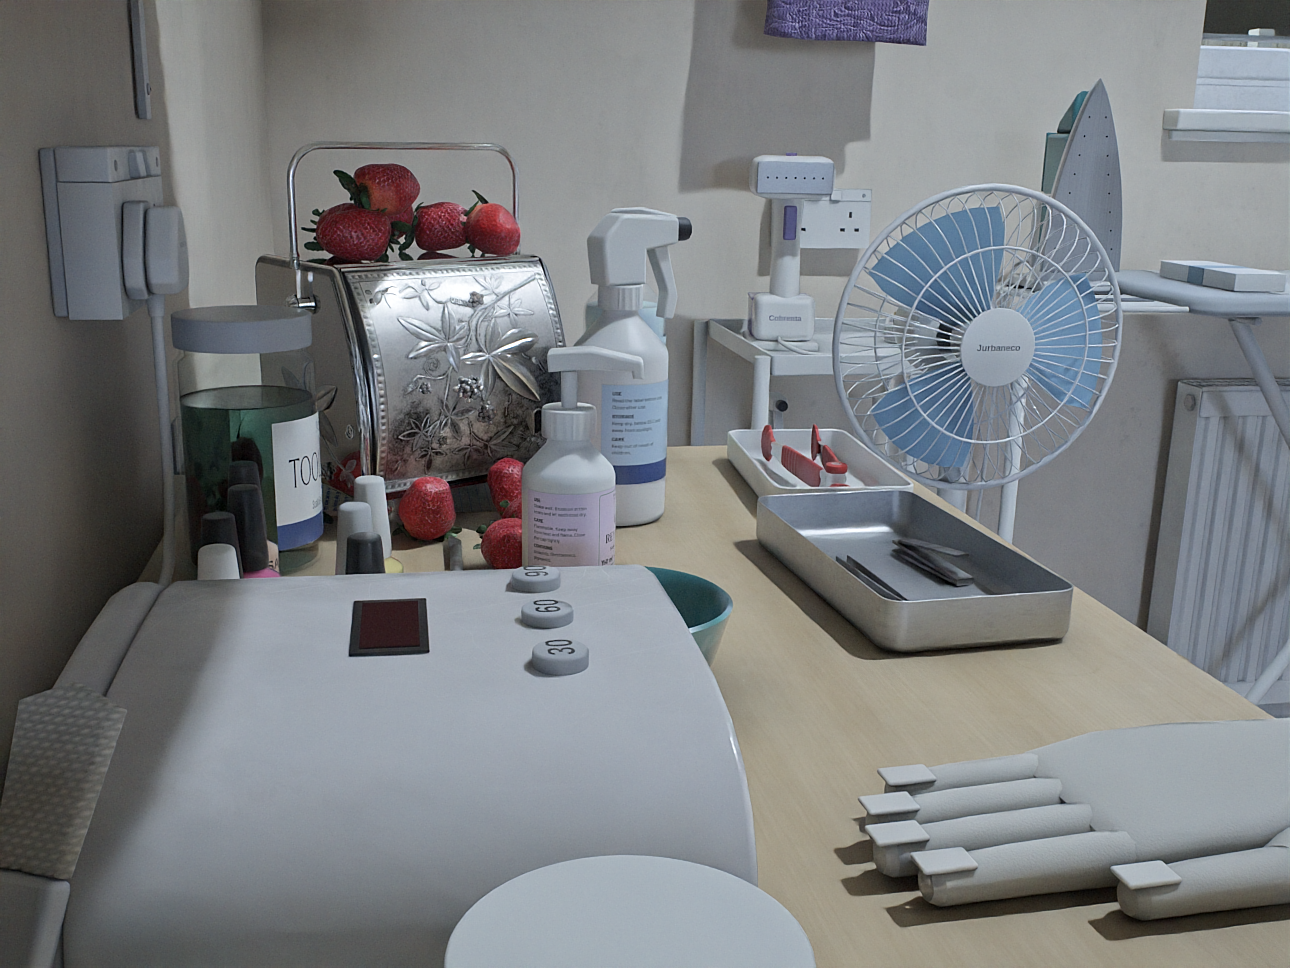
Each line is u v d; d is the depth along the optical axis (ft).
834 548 2.746
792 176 5.593
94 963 1.030
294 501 2.494
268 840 1.068
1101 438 7.071
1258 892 1.448
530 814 1.109
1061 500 7.124
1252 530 7.011
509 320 2.900
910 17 5.790
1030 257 6.347
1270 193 6.880
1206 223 6.859
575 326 6.408
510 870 1.091
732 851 1.125
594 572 1.563
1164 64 6.598
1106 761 1.643
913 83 6.397
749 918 0.942
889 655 2.197
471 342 2.829
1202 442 6.840
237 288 4.691
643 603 1.444
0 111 1.942
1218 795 1.548
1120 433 7.084
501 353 2.875
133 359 2.852
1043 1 6.407
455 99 6.039
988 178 6.587
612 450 2.846
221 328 2.365
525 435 2.956
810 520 2.847
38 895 0.739
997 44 6.421
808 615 2.377
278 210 6.027
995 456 6.987
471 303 2.852
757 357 5.293
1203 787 1.563
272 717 1.163
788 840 1.603
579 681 1.241
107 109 2.661
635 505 2.888
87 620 2.385
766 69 6.255
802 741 1.872
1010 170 6.597
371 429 2.720
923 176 6.525
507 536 2.477
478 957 0.890
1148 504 7.226
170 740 1.126
